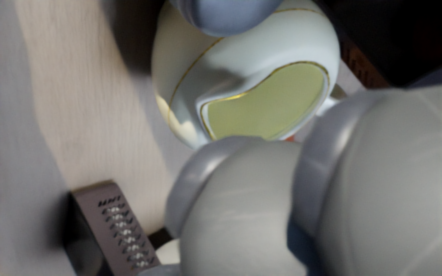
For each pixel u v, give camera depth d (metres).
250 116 0.409
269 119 0.406
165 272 0.058
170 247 0.555
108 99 0.415
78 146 0.434
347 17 0.420
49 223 0.483
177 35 0.338
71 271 0.550
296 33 0.331
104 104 0.416
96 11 0.358
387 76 0.398
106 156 0.457
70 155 0.437
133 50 0.393
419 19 0.414
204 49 0.327
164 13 0.366
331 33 0.351
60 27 0.354
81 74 0.387
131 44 0.389
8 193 0.435
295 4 0.338
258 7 0.233
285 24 0.329
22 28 0.342
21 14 0.335
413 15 0.416
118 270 0.437
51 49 0.362
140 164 0.484
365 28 0.415
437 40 0.406
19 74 0.364
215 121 0.404
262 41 0.325
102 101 0.413
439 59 0.400
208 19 0.226
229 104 0.411
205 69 0.327
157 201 0.534
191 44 0.331
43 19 0.344
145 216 0.543
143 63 0.406
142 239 0.455
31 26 0.344
